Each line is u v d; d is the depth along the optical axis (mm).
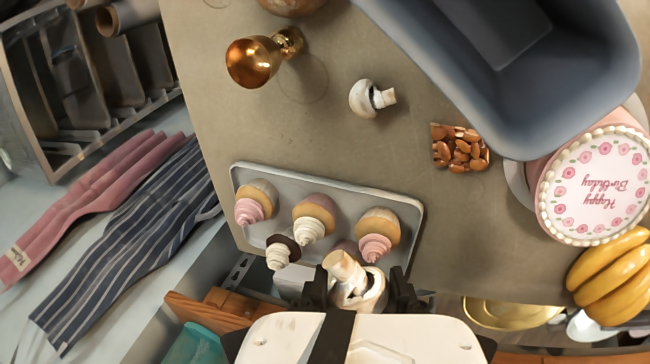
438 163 351
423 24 184
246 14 336
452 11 259
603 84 146
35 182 940
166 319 497
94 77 852
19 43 787
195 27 367
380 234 406
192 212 603
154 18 523
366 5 171
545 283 417
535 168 270
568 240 273
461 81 186
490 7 242
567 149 226
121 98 1142
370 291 184
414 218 430
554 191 255
